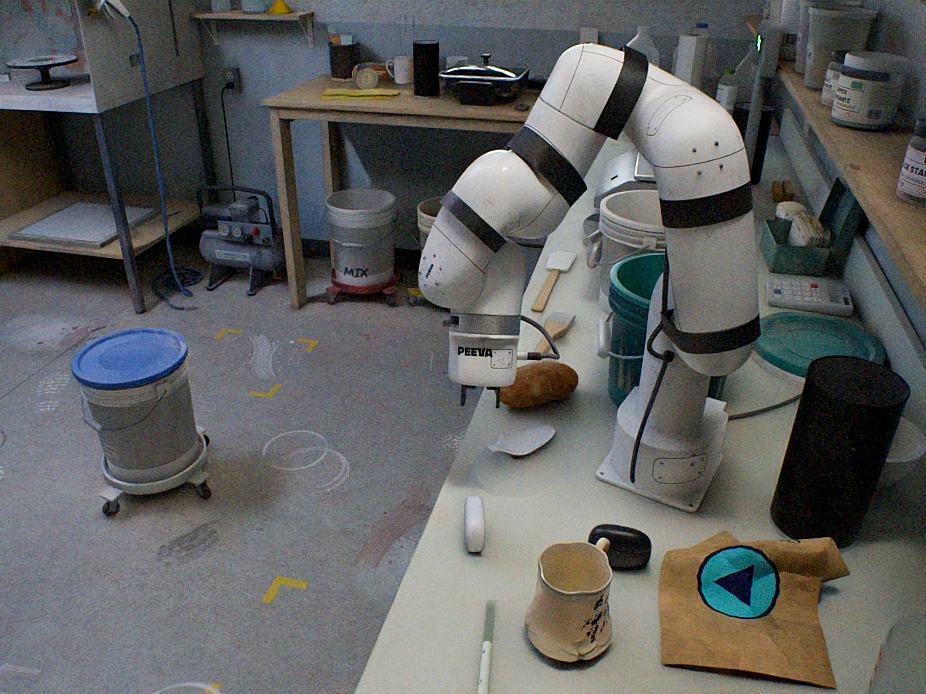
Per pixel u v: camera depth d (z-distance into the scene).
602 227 1.299
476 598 0.786
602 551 0.714
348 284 3.315
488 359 0.813
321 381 2.827
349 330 3.172
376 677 0.702
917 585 0.797
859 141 1.085
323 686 1.706
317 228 3.741
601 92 0.700
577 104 0.706
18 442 2.485
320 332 3.156
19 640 1.797
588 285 1.449
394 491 2.293
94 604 1.900
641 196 1.362
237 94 3.506
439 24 3.131
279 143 2.971
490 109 2.747
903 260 0.718
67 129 3.830
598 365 1.193
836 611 0.769
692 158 0.638
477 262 0.748
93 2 2.729
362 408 2.676
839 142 1.078
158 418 2.090
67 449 2.456
